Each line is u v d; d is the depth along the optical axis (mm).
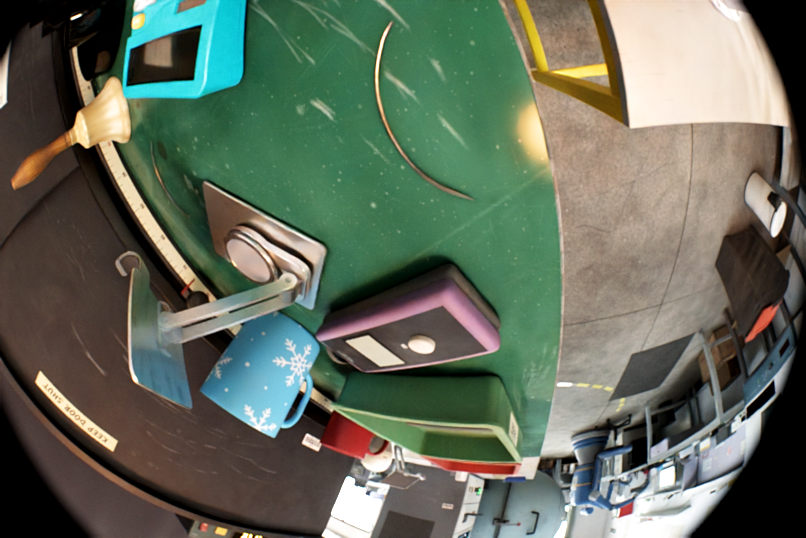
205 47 82
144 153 188
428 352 161
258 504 246
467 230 135
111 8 69
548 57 566
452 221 135
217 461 233
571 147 701
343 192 145
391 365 197
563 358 1349
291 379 235
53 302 110
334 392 415
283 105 122
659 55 110
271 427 198
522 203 116
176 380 125
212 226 206
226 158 157
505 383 226
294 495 309
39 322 83
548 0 454
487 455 325
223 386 191
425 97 102
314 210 160
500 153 106
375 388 265
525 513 895
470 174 117
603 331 1113
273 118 128
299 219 169
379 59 94
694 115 118
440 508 765
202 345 286
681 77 107
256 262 187
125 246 210
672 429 1218
